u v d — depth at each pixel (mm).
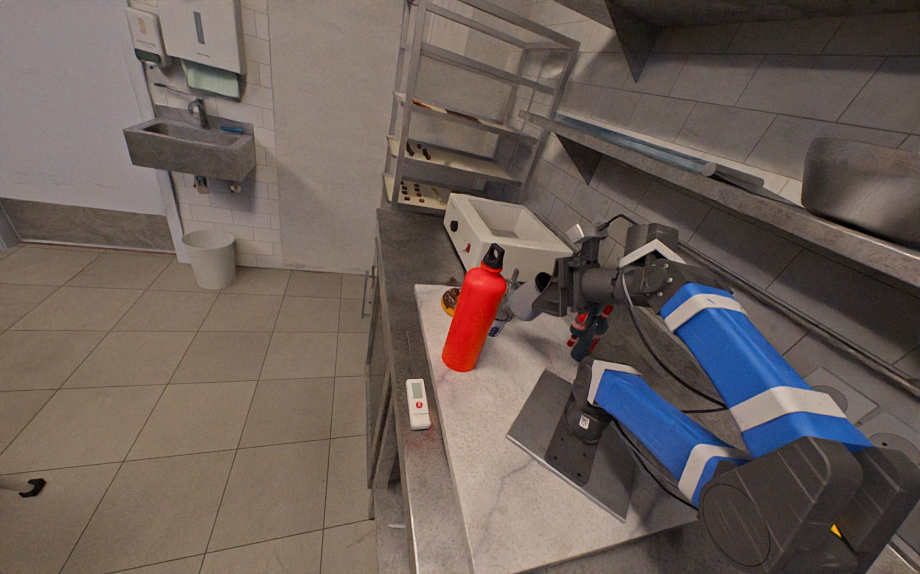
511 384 621
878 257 341
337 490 1194
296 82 1629
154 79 1481
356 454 1318
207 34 1365
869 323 513
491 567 373
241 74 1479
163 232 1927
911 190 353
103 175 1693
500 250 495
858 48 542
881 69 517
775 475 234
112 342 1434
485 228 973
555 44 1280
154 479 1078
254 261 2108
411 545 398
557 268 534
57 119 1523
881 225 388
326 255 2223
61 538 914
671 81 861
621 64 1028
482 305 522
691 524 508
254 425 1305
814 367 569
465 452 481
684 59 830
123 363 1370
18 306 1456
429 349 639
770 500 234
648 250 441
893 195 365
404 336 685
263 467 1191
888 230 388
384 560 872
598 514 457
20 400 1161
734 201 472
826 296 560
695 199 783
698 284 363
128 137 1338
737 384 293
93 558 899
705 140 769
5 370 1228
